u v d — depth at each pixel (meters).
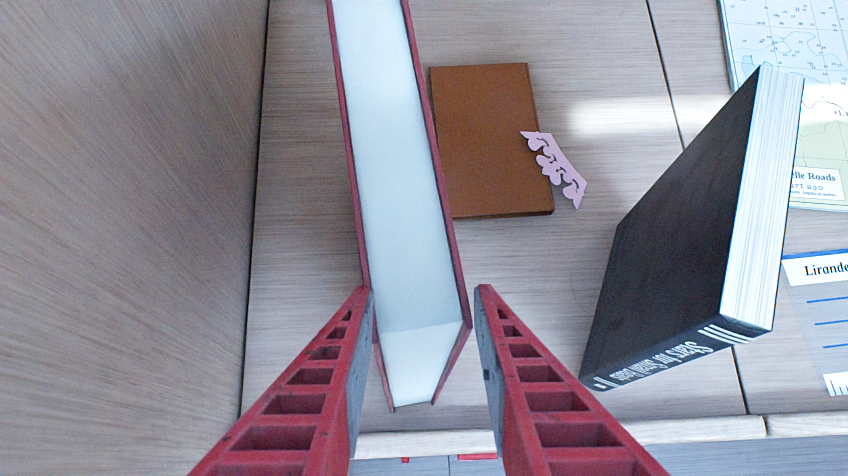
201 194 0.326
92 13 0.212
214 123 0.353
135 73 0.246
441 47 0.500
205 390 0.322
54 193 0.185
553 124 0.474
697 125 0.477
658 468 0.088
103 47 0.220
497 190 0.437
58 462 0.183
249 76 0.443
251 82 0.449
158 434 0.258
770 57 0.499
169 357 0.273
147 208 0.254
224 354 0.359
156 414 0.257
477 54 0.498
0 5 0.162
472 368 0.398
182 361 0.289
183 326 0.292
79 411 0.196
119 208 0.229
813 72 0.493
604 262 0.430
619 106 0.482
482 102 0.467
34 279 0.174
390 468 1.149
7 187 0.163
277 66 0.488
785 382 0.400
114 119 0.227
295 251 0.426
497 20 0.513
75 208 0.197
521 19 0.514
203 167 0.330
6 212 0.162
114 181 0.225
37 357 0.174
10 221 0.164
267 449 0.102
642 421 0.370
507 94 0.470
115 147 0.227
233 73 0.399
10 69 0.166
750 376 0.401
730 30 0.509
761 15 0.517
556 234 0.437
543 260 0.429
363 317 0.149
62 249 0.189
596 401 0.107
